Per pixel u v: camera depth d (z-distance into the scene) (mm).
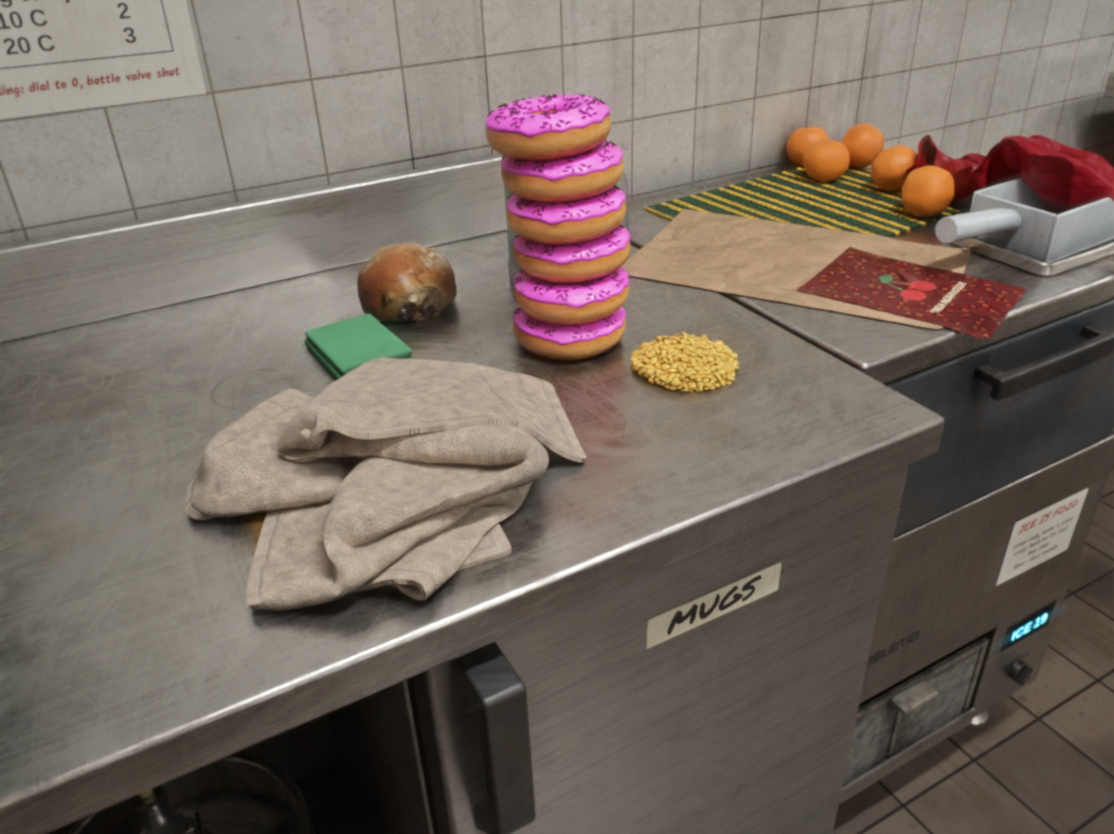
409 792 782
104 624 543
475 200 1064
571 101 750
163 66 859
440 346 843
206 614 548
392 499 576
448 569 557
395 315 874
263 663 512
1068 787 1317
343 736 1181
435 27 973
